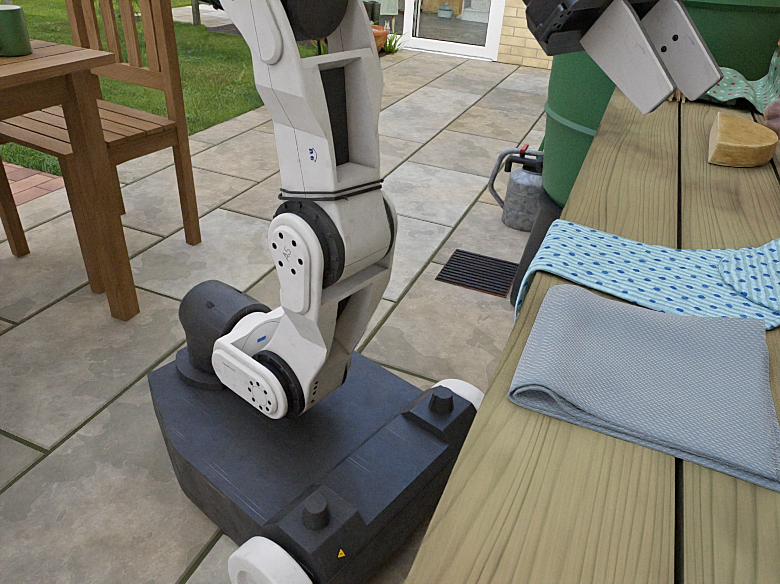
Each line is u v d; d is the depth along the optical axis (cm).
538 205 231.5
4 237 209.4
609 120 82.5
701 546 25.7
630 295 42.3
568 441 30.5
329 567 91.4
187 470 111.5
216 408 121.2
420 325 179.3
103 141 148.1
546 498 27.4
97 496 121.5
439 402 116.8
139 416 140.9
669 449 30.3
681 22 34.7
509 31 508.3
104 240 158.4
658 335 37.5
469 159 306.6
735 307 41.8
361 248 87.8
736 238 52.4
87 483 124.0
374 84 83.8
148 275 194.0
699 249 49.2
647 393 33.1
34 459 128.6
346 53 79.7
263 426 117.7
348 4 82.7
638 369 35.0
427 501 111.6
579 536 25.8
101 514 118.0
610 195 59.2
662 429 30.7
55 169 262.7
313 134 79.9
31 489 122.0
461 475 28.2
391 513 101.1
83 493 121.9
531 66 515.2
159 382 126.7
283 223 85.6
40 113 187.3
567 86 150.7
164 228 222.3
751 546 25.9
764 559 25.4
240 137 314.2
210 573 109.0
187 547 113.1
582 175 63.5
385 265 100.1
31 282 186.5
